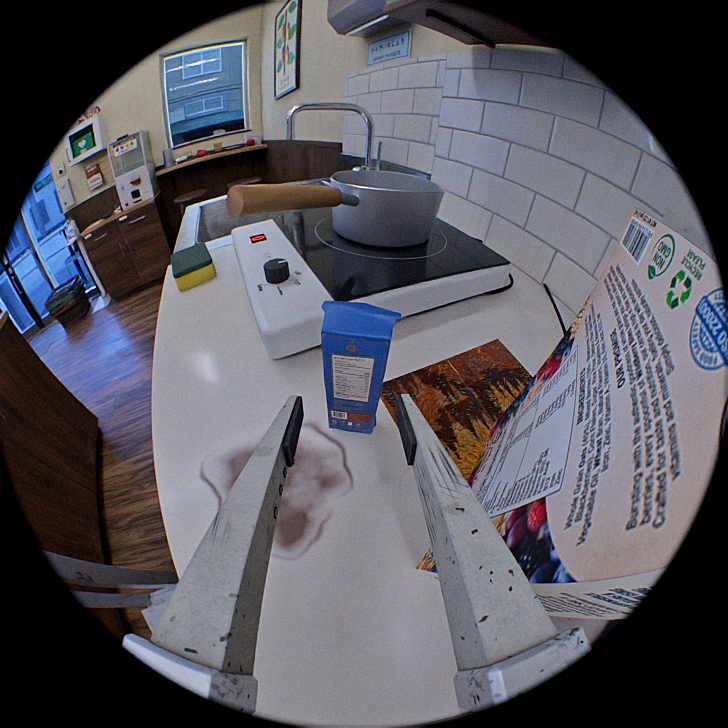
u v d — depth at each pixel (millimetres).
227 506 55
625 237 70
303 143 1033
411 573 137
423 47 297
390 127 532
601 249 259
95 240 1251
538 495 69
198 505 156
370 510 167
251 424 205
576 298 332
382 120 541
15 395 381
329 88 666
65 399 719
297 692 70
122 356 1368
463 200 466
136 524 747
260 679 74
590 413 64
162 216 1611
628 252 66
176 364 241
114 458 923
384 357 131
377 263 277
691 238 108
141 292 1869
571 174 246
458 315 311
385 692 73
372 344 124
